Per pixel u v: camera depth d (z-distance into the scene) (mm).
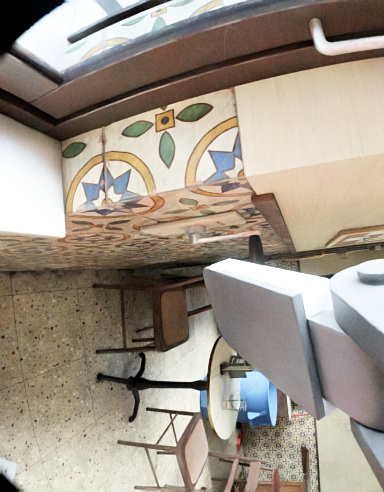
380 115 287
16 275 1160
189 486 1559
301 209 550
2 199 295
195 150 341
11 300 1121
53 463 1160
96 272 1686
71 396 1362
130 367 1890
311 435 4031
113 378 1615
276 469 2964
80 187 386
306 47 268
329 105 301
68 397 1341
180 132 347
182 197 380
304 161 308
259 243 513
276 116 316
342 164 314
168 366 2402
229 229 703
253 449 4256
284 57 281
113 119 362
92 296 1628
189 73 301
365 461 3818
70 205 391
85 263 1197
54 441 1201
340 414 3929
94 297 1643
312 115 305
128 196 365
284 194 422
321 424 3996
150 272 2304
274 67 297
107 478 1479
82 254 872
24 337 1159
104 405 1585
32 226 335
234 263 62
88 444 1404
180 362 2631
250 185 360
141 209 418
